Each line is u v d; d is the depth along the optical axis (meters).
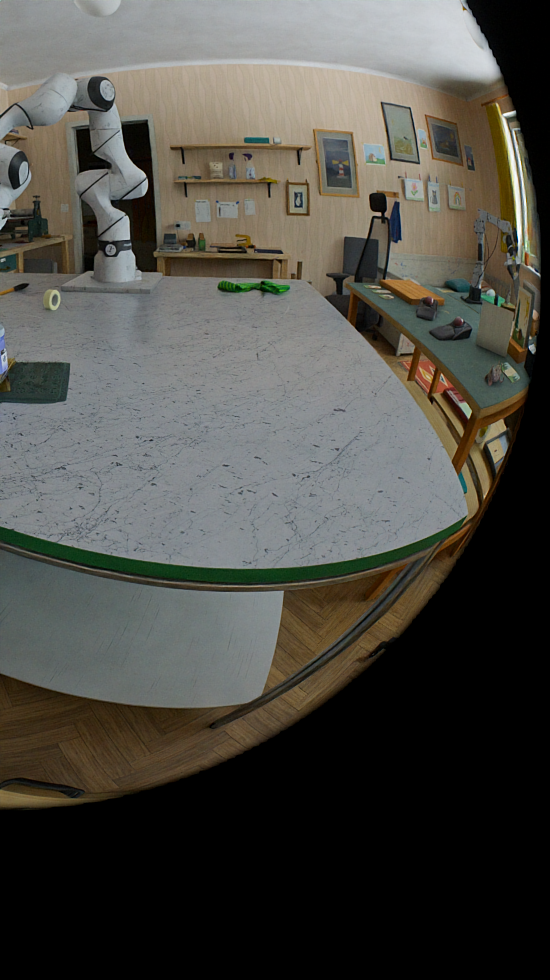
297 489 0.259
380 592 0.310
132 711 0.383
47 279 1.535
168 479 0.341
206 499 0.295
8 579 0.805
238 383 0.518
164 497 0.314
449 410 0.722
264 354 0.601
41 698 0.494
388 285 1.189
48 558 0.301
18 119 1.094
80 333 0.856
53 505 0.331
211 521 0.263
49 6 2.210
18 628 0.627
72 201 4.006
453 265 1.701
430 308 0.763
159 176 3.506
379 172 2.227
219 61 2.914
